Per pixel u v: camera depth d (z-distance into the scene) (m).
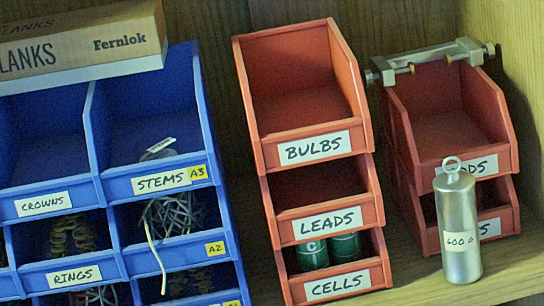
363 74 0.798
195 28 0.884
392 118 0.799
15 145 0.710
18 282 0.622
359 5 0.930
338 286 0.721
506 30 0.810
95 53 0.687
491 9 0.842
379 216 0.700
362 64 0.951
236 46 0.739
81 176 0.621
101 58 0.689
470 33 0.927
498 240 0.793
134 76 0.755
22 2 0.820
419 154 0.805
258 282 0.759
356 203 0.692
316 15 0.861
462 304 0.730
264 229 0.841
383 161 0.951
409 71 0.810
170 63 0.762
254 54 0.774
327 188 0.761
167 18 0.872
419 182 0.739
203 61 0.897
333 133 0.671
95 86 0.686
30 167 0.692
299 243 0.688
